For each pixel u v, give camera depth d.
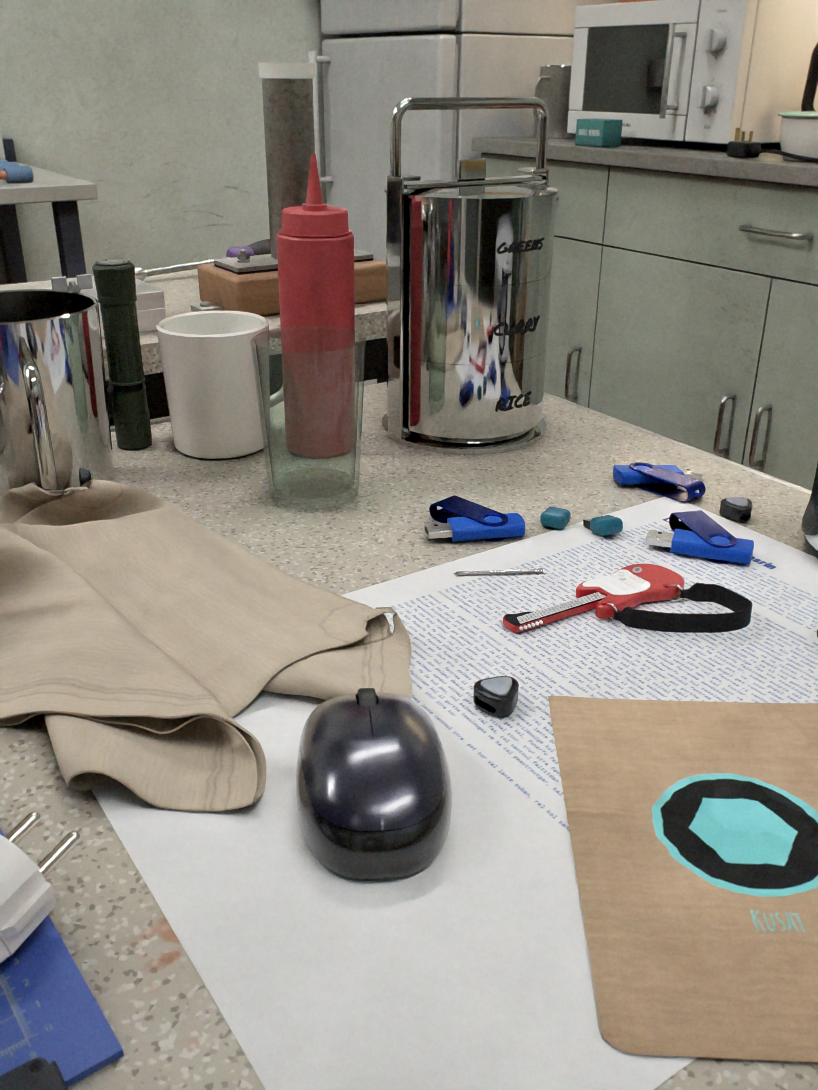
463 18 2.250
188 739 0.412
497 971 0.311
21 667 0.454
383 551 0.584
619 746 0.413
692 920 0.329
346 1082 0.277
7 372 0.575
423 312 0.702
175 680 0.430
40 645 0.463
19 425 0.590
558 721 0.428
